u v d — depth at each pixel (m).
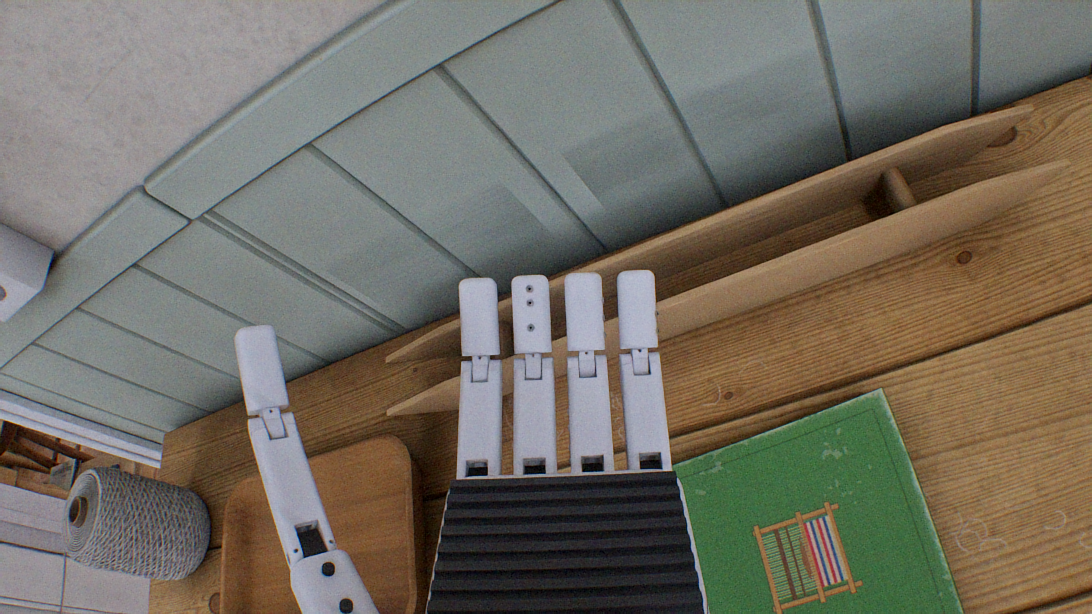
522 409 0.239
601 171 0.420
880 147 0.417
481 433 0.235
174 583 0.593
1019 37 0.331
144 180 0.371
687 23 0.322
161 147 0.351
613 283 0.447
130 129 0.334
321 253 0.463
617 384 0.437
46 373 0.568
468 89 0.349
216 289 0.484
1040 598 0.269
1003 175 0.319
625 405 0.238
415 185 0.413
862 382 0.358
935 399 0.333
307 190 0.403
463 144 0.386
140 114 0.327
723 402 0.396
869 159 0.362
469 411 0.239
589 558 0.178
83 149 0.340
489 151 0.394
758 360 0.395
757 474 0.351
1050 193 0.334
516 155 0.401
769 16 0.320
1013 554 0.284
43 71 0.287
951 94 0.374
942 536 0.306
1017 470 0.297
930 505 0.315
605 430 0.232
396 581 0.457
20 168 0.341
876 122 0.395
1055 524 0.278
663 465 0.224
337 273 0.486
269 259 0.463
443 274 0.504
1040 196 0.337
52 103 0.306
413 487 0.459
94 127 0.327
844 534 0.316
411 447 0.504
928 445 0.326
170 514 0.542
